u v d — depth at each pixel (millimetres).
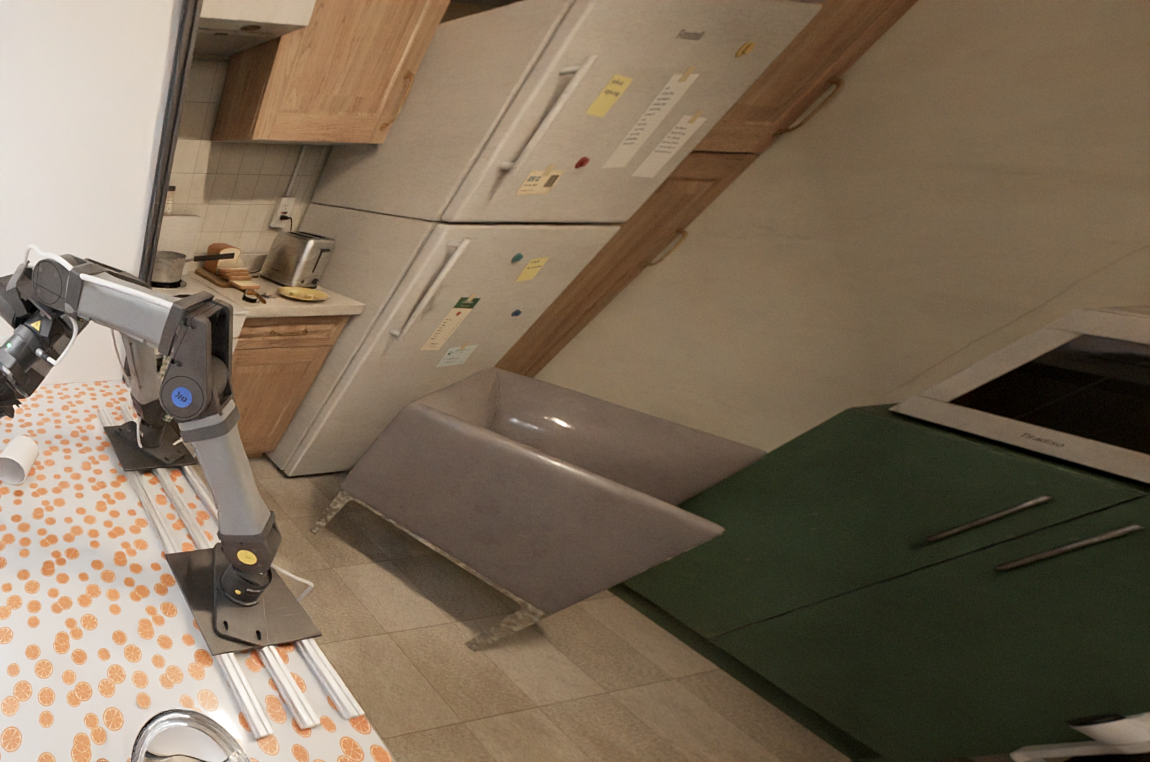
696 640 1356
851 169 1215
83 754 459
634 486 1248
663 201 1409
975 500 929
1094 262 958
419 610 1463
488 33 1071
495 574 1209
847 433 1063
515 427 1404
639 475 1229
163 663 544
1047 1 978
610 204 1236
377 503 1449
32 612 600
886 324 1187
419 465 1291
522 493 1096
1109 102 932
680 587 1355
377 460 1401
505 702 1218
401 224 1341
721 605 1279
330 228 1619
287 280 1601
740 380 1430
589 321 1761
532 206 1201
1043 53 986
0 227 880
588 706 1214
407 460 1317
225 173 1606
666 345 1581
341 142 1358
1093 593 834
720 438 1132
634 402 1675
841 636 1095
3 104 738
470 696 1230
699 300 1498
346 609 1460
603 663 1321
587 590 1049
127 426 953
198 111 1452
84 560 679
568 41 932
